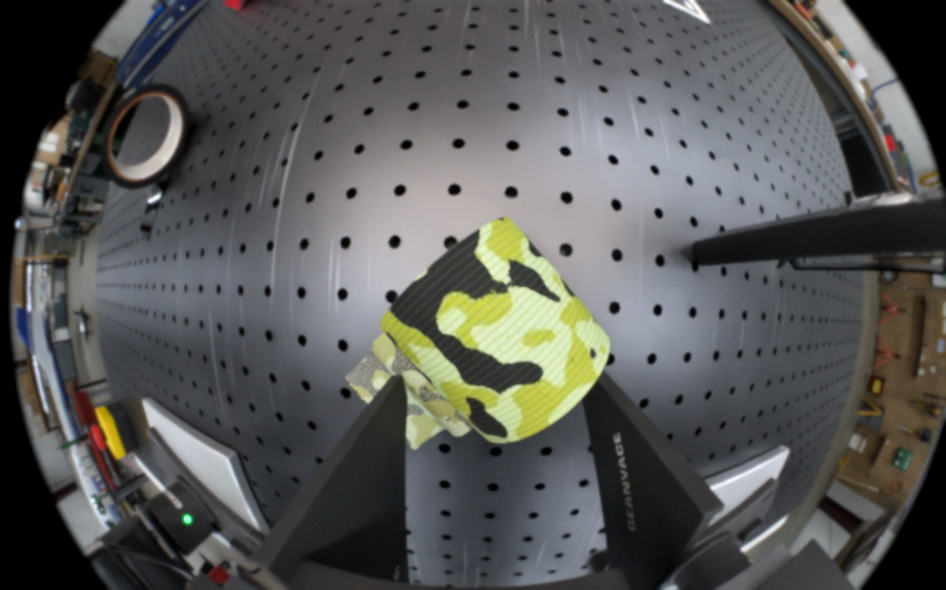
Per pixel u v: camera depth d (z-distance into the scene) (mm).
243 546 107
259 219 114
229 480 112
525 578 130
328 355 119
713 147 111
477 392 66
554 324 65
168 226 115
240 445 124
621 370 119
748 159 110
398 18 105
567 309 69
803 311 117
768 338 118
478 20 106
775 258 65
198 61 99
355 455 54
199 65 100
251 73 106
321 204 114
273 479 125
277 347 119
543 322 64
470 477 123
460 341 63
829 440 128
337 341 118
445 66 109
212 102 107
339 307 117
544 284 68
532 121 112
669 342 118
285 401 121
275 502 127
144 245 114
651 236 115
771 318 117
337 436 122
